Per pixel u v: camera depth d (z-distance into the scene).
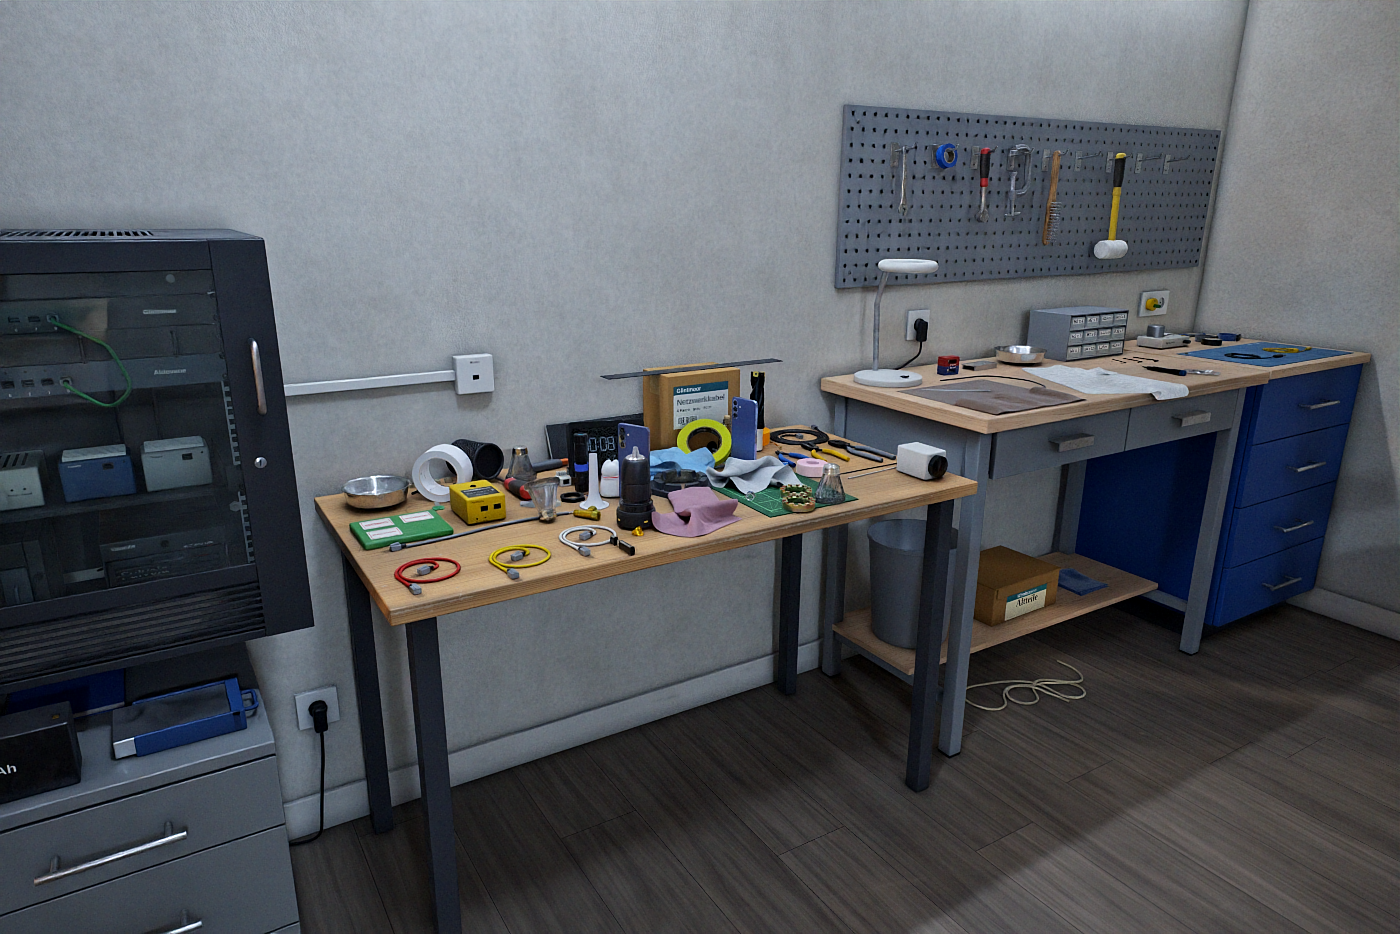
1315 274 3.012
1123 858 1.966
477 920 1.786
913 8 2.349
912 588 2.424
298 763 1.986
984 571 2.720
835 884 1.883
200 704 1.366
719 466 2.048
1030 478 3.094
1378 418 2.921
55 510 1.344
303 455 1.831
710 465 2.016
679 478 1.933
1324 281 2.993
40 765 1.201
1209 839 2.029
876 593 2.511
